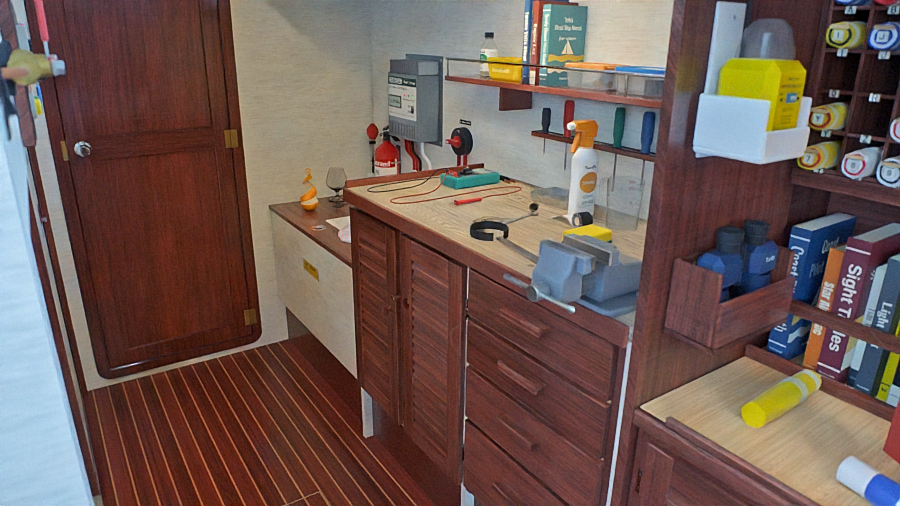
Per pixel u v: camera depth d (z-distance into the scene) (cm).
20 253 50.1
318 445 212.1
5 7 81.2
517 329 126.9
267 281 270.6
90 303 231.3
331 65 258.3
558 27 157.3
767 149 81.9
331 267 213.5
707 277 92.3
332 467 201.5
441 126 230.2
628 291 109.9
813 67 103.6
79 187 218.2
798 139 85.7
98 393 239.3
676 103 86.8
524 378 123.2
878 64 100.2
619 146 158.6
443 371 157.2
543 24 157.1
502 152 203.4
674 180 91.6
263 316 274.4
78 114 211.5
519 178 198.6
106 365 241.1
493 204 170.7
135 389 242.6
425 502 187.1
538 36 160.0
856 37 95.6
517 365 129.0
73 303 228.9
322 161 268.7
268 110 249.1
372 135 263.3
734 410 102.9
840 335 106.3
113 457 203.6
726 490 91.5
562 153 180.2
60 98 207.1
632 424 105.0
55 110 207.1
